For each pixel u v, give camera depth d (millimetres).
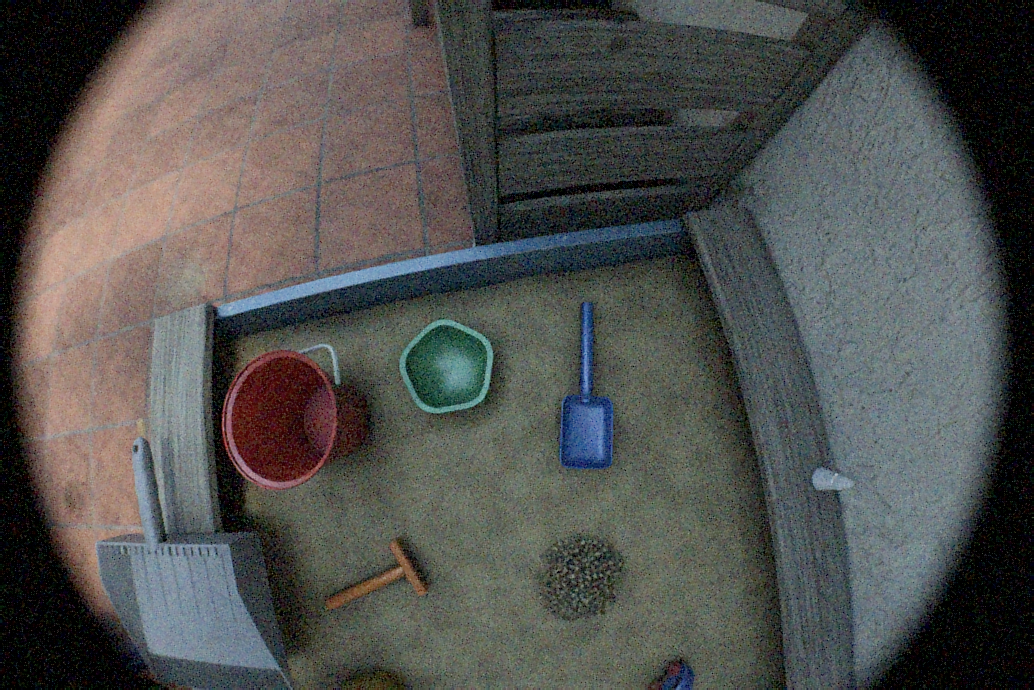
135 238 629
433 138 684
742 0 290
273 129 701
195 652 253
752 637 357
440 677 348
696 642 356
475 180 350
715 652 353
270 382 349
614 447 428
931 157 170
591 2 642
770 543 392
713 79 250
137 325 575
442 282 436
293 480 291
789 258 362
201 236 627
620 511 404
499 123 477
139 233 633
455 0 164
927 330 207
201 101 746
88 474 490
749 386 346
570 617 367
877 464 268
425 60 756
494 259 402
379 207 639
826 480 300
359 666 348
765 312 366
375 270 391
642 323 465
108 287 597
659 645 359
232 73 773
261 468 304
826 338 327
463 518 403
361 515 400
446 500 407
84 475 489
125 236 632
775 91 262
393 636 360
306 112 713
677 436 425
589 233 407
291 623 354
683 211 502
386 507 400
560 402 434
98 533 461
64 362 548
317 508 401
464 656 358
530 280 473
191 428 322
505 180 365
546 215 455
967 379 174
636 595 379
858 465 292
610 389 444
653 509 406
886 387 255
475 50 203
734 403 438
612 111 486
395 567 369
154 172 681
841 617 276
